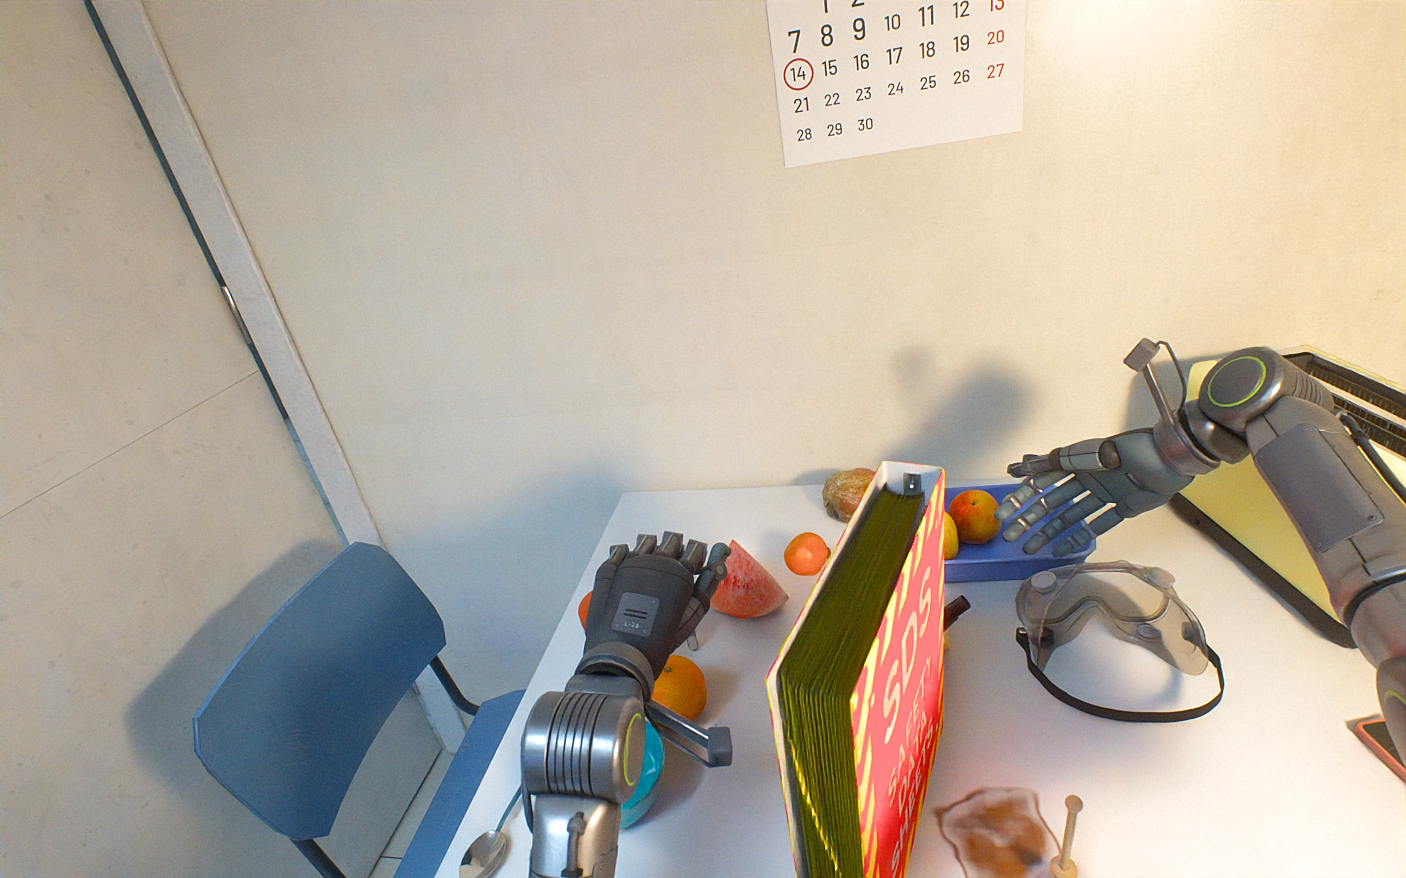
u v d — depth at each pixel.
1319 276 0.937
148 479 1.073
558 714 0.509
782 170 0.981
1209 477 0.905
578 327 1.145
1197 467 0.667
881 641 0.446
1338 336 0.969
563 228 1.070
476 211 1.079
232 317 1.230
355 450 1.343
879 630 0.445
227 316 1.220
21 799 0.895
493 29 0.953
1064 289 0.997
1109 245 0.960
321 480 1.375
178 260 1.138
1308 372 0.901
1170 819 0.625
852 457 1.180
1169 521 0.968
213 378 1.188
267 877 1.241
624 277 1.092
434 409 1.269
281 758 0.887
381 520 1.420
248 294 1.199
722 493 1.199
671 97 0.959
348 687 1.014
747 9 0.895
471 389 1.236
